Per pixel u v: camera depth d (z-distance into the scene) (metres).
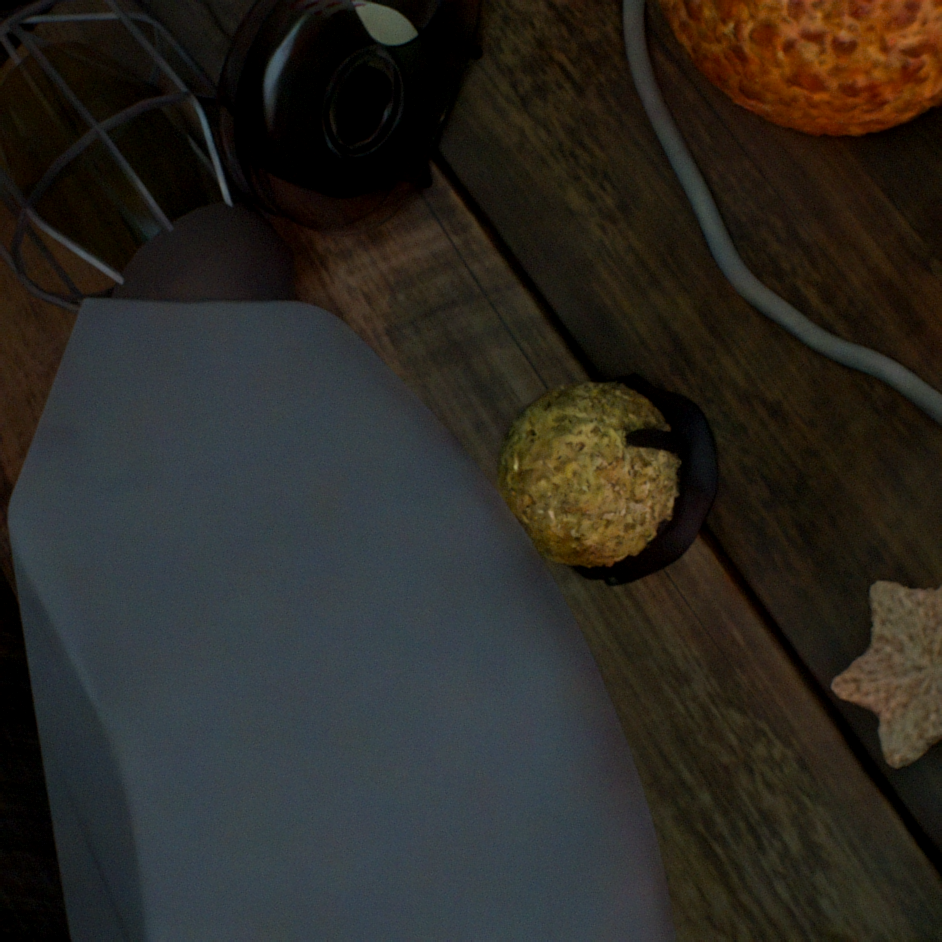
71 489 0.103
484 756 0.086
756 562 0.602
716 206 0.627
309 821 0.082
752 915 0.584
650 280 0.637
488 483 0.107
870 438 0.590
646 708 0.613
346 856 0.081
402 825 0.082
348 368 0.115
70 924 0.116
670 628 0.614
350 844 0.081
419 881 0.080
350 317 0.696
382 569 0.097
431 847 0.081
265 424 0.109
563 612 0.097
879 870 0.567
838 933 0.570
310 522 0.101
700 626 0.609
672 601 0.615
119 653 0.091
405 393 0.114
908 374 0.582
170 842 0.081
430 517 0.101
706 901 0.592
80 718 0.093
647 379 0.632
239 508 0.102
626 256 0.643
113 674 0.090
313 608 0.094
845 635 0.584
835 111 0.576
